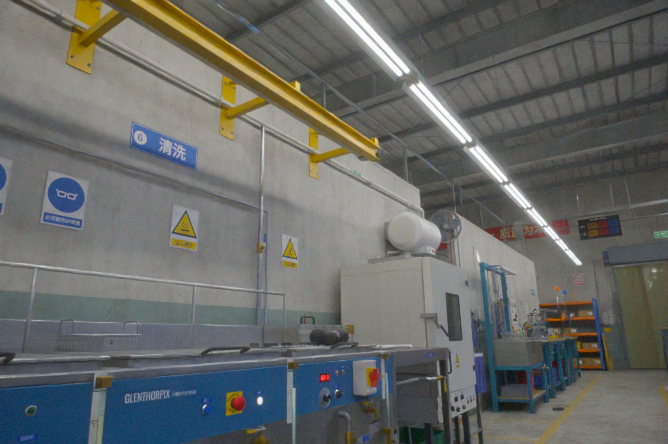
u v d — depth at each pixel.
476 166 9.877
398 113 8.298
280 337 2.645
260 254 2.662
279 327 2.652
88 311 1.817
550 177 11.860
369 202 4.032
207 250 2.395
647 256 10.839
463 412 3.025
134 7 1.613
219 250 2.466
